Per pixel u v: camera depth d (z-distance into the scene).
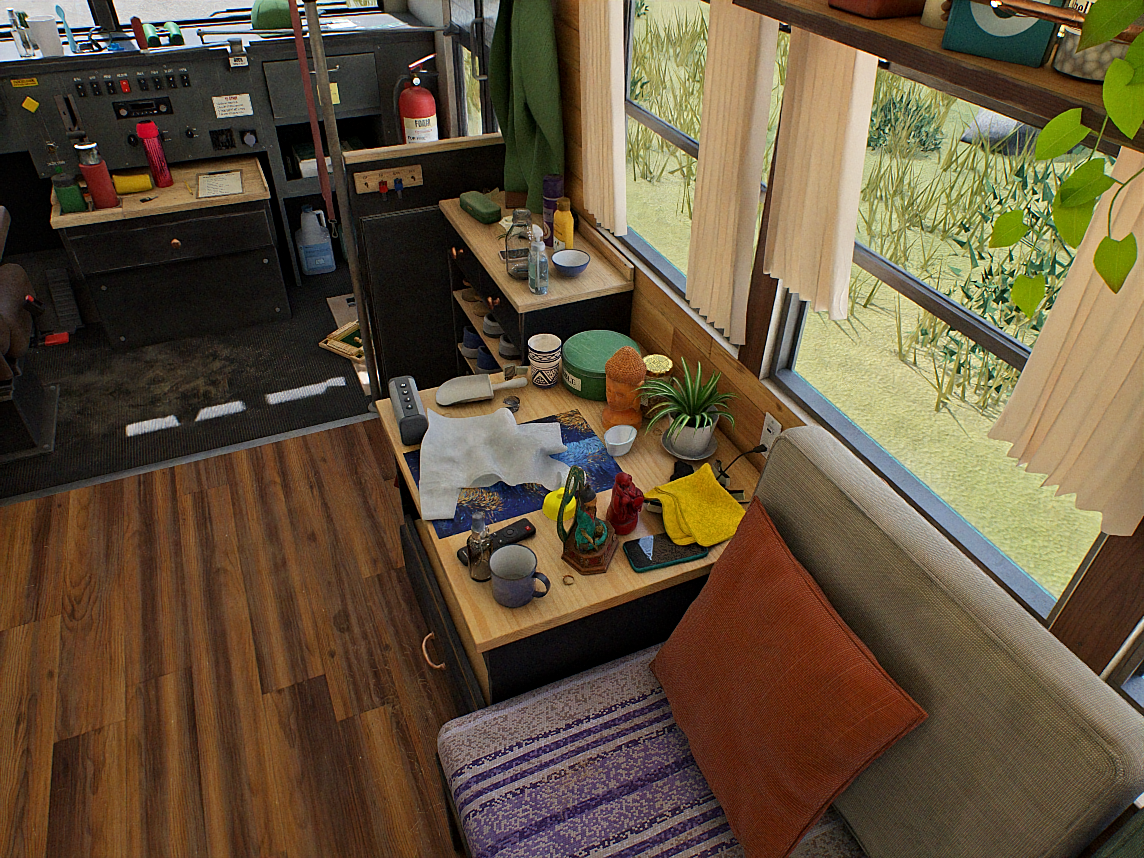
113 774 1.787
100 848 1.663
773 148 1.407
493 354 2.321
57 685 1.962
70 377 2.970
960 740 1.024
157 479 2.544
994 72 0.791
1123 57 0.743
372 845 1.676
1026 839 0.955
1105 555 1.003
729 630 1.245
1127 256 0.661
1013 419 1.051
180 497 2.481
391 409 1.861
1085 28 0.667
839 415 1.506
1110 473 0.933
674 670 1.357
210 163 3.150
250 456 2.637
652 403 1.815
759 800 1.161
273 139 3.142
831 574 1.199
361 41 3.054
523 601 1.409
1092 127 0.715
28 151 3.067
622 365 1.702
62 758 1.815
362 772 1.799
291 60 2.998
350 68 3.094
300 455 2.645
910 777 1.096
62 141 2.862
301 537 2.357
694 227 1.637
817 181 1.267
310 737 1.864
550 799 1.292
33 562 2.267
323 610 2.150
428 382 2.830
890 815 1.142
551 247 2.175
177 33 2.866
